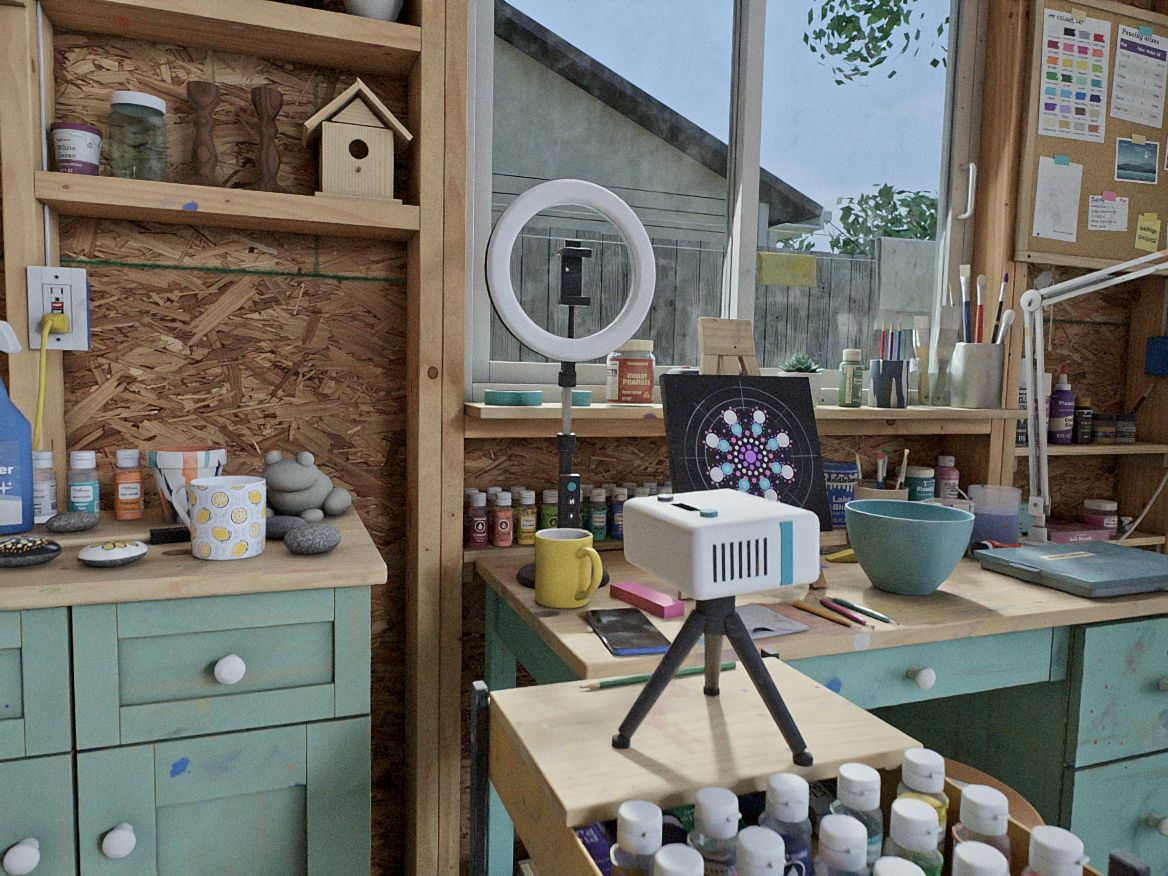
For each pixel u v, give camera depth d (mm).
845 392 1604
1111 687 1202
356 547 988
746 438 1208
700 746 638
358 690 924
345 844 934
